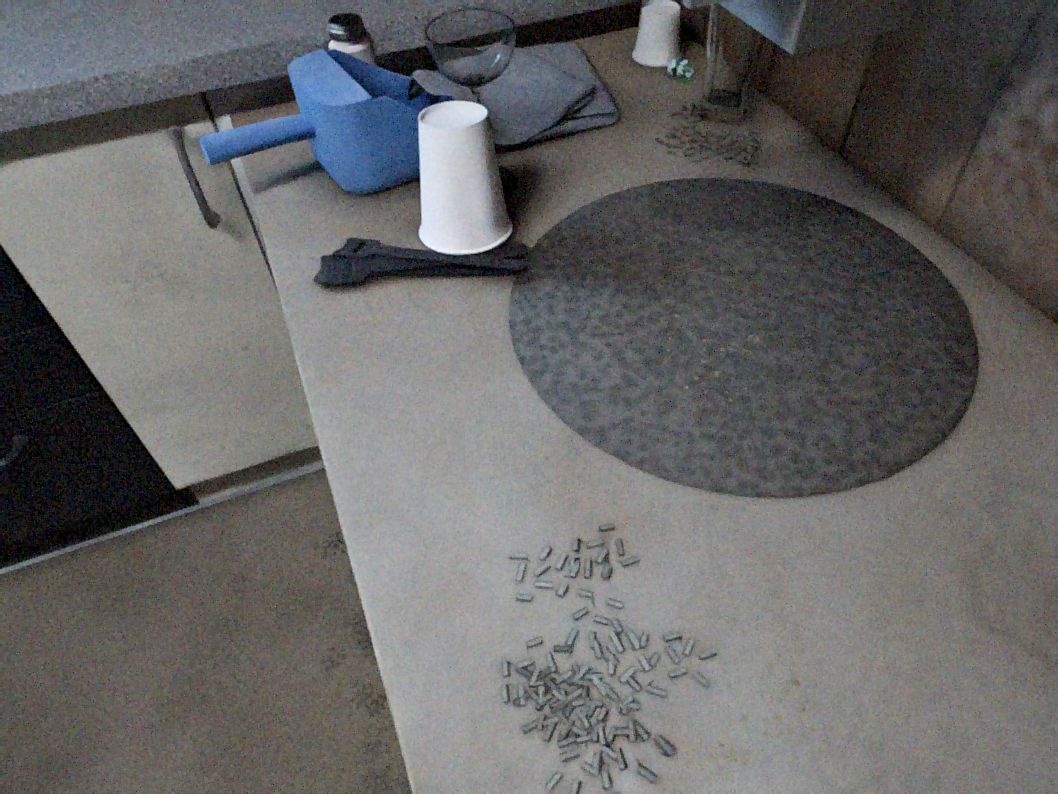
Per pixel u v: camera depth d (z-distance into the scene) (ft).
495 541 1.637
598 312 2.087
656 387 1.898
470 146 2.059
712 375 1.918
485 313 2.119
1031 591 1.521
